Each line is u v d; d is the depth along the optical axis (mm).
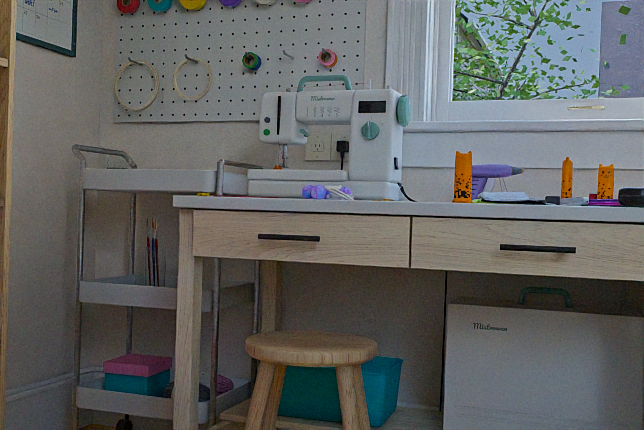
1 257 1745
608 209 1432
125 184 2099
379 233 1594
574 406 1769
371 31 2238
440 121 2121
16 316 2215
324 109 1923
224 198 1703
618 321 1737
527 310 1805
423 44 2163
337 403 1938
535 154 2062
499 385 1826
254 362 2274
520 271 1498
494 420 1829
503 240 1509
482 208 1511
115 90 2474
